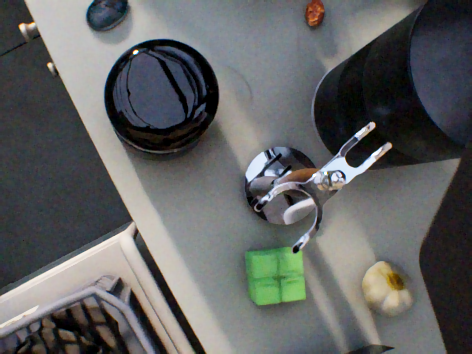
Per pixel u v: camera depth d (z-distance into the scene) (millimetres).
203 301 488
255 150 499
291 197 493
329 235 506
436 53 439
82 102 479
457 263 76
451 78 444
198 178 491
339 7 515
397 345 513
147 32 489
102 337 692
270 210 490
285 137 503
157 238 485
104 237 1218
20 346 696
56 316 690
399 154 393
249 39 502
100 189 1309
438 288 81
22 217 1281
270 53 504
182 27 494
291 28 508
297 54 508
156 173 486
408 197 518
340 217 508
